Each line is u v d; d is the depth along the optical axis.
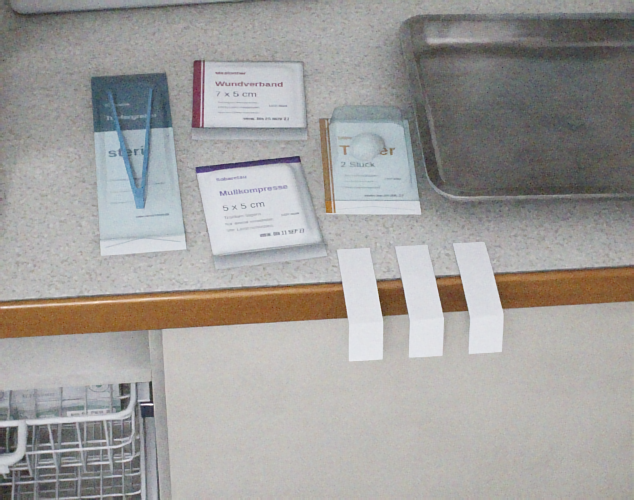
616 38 1.150
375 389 1.083
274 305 0.949
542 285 0.968
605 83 1.113
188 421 1.086
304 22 1.153
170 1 1.152
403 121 1.068
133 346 1.073
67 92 1.074
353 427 1.122
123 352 1.068
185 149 1.035
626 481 1.247
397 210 0.999
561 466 1.212
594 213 1.009
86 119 1.053
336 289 0.945
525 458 1.193
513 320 1.033
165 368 1.028
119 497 1.705
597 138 1.065
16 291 0.926
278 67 1.103
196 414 1.080
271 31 1.142
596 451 1.199
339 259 0.961
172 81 1.090
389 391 1.087
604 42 1.150
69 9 1.140
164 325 0.952
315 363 1.045
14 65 1.094
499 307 0.940
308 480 1.178
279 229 0.970
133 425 1.139
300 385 1.066
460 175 1.027
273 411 1.089
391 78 1.107
